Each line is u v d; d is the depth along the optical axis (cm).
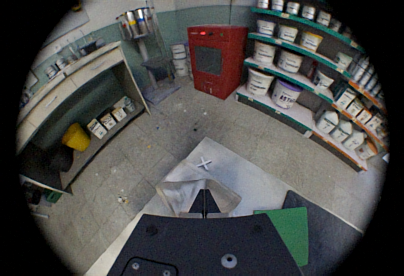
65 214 67.8
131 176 95.4
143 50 112.3
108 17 69.2
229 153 21.9
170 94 158.7
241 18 93.4
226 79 118.7
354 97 56.9
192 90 162.5
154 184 91.4
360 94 55.8
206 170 19.8
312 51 60.4
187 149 109.0
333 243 9.5
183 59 166.0
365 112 49.7
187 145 111.4
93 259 49.8
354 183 70.1
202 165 20.5
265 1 51.1
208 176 19.4
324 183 78.6
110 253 11.8
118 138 120.9
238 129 119.2
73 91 55.4
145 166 100.7
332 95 77.7
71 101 87.4
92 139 104.9
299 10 47.8
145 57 120.3
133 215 76.5
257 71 109.7
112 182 91.8
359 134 63.9
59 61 50.5
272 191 17.4
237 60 115.0
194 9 108.8
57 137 85.5
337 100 67.5
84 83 61.1
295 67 81.4
